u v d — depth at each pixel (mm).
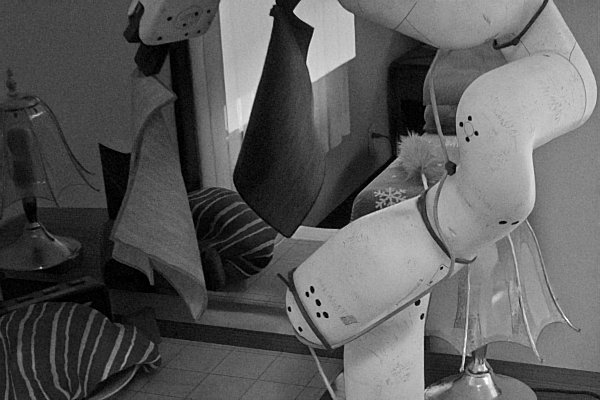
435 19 1025
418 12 1032
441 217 1131
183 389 1600
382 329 1290
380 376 1293
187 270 1447
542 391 1611
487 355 1732
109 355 1505
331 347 1208
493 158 1025
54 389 1476
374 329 1295
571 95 1076
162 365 1663
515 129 1015
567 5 1459
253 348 1719
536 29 1100
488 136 1014
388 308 1150
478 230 1118
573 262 1628
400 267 1114
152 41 1272
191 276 1454
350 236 1124
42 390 1460
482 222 1105
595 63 1487
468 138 1031
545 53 1092
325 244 1161
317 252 1172
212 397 1581
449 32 1030
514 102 1016
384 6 1054
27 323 1490
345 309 1163
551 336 1692
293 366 1667
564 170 1567
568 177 1570
